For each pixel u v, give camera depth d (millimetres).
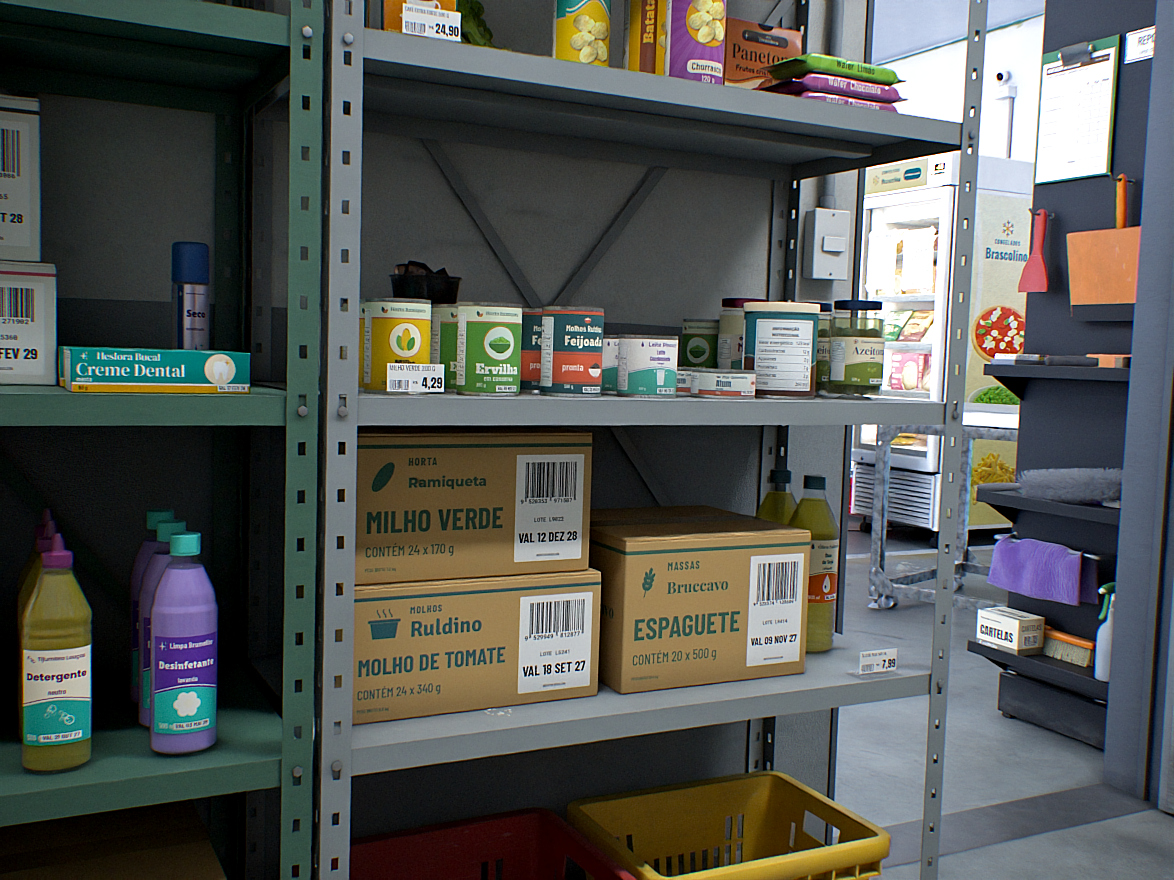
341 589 1324
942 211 5766
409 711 1357
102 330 1496
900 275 6187
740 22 1687
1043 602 3025
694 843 1850
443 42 1234
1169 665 2494
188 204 1531
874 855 1658
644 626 1486
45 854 1316
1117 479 2698
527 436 1407
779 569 1573
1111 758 2669
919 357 6082
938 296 5793
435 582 1361
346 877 1260
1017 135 6527
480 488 1385
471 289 1721
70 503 1496
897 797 2554
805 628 1601
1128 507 2623
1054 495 2857
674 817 1836
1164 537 2542
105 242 1489
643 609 1483
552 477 1427
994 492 3050
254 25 1145
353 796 1703
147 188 1506
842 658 1697
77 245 1475
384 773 1722
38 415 1087
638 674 1488
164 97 1492
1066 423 2957
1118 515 2666
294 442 1194
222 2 1523
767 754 2023
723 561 1531
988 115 6713
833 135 1683
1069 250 2870
